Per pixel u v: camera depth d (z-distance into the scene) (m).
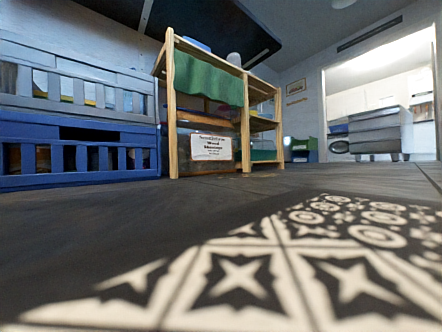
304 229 0.092
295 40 2.162
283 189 0.230
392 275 0.055
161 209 0.143
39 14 0.487
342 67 2.820
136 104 0.374
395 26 1.771
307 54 2.453
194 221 0.108
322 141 2.382
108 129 0.336
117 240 0.084
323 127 2.367
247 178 0.386
